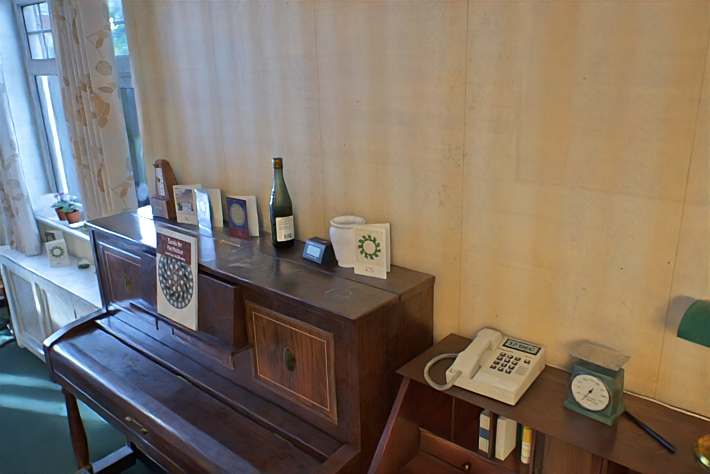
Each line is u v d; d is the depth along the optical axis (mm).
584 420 1254
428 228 1657
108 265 2311
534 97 1353
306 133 1891
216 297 1758
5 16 3465
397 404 1473
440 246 1645
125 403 1893
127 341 2207
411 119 1601
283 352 1659
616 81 1226
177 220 2276
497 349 1455
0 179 3518
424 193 1635
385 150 1689
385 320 1507
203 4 2074
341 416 1557
